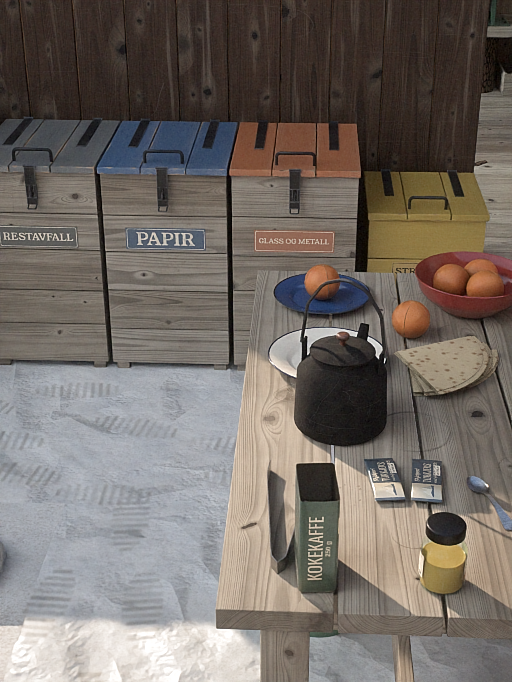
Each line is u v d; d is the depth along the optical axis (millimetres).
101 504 2878
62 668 2355
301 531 1423
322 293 2233
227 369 3519
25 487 2944
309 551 1437
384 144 3765
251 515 1624
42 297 3416
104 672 2344
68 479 2976
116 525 2798
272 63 3657
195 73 3686
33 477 2988
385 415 1817
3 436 3171
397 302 2271
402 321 2087
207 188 3225
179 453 3088
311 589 1466
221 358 3483
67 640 2429
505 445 1792
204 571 2635
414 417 1870
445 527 1440
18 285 3401
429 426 1843
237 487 1688
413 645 2414
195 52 3654
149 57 3669
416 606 1449
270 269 3333
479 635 1441
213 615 2500
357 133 3752
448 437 1813
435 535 1432
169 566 2653
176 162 3229
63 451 3099
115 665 2362
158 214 3270
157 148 3347
